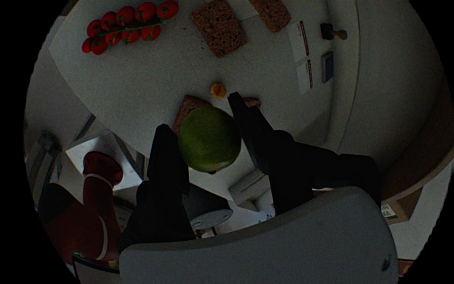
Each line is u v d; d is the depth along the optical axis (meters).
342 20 0.204
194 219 0.924
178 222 0.057
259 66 0.260
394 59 0.136
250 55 0.236
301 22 0.224
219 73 0.233
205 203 1.019
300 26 0.231
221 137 0.070
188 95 0.231
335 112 0.519
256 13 0.183
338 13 0.195
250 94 0.293
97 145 0.299
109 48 0.109
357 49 0.233
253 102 0.292
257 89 0.293
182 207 0.065
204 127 0.068
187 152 0.068
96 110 0.145
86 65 0.094
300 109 0.413
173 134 0.084
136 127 0.210
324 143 0.748
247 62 0.243
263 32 0.214
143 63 0.158
